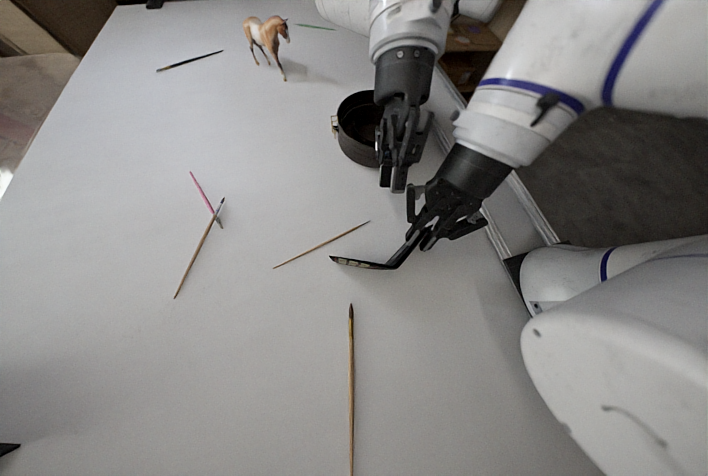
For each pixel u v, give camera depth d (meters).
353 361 0.287
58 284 0.305
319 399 0.271
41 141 0.421
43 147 0.414
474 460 0.252
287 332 0.303
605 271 0.234
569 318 0.134
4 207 0.351
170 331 0.291
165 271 0.327
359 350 0.300
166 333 0.290
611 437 0.120
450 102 0.565
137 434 0.240
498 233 0.378
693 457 0.086
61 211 0.356
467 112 0.184
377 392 0.279
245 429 0.251
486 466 0.250
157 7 0.698
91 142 0.428
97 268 0.320
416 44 0.177
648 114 2.076
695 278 0.126
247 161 0.432
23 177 0.380
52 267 0.315
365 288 0.339
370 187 0.424
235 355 0.286
